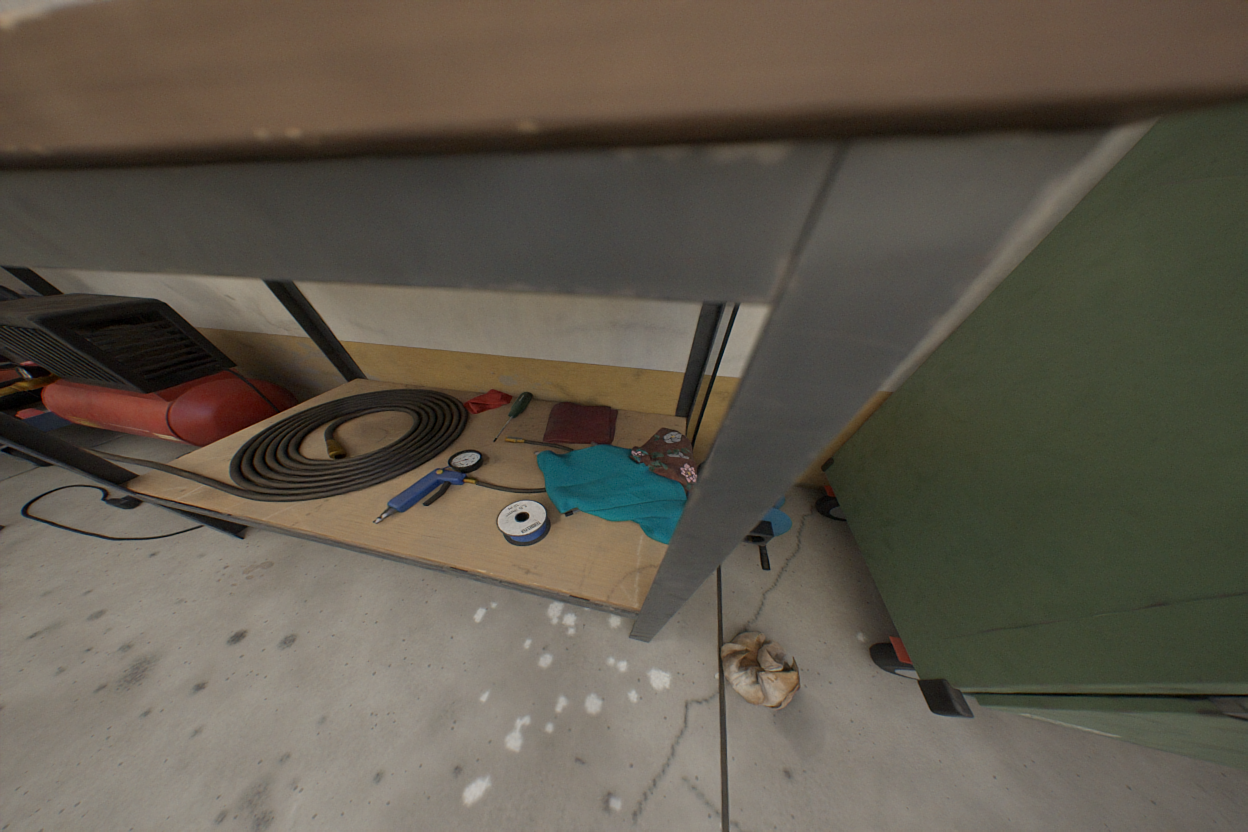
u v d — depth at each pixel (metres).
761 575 0.630
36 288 0.792
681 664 0.503
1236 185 0.229
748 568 0.643
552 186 0.063
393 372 0.850
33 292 0.940
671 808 0.380
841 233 0.059
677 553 0.198
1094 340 0.289
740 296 0.071
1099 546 0.257
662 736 0.433
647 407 0.739
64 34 0.053
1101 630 0.247
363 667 0.498
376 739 0.429
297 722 0.443
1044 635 0.280
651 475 0.537
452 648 0.521
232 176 0.076
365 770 0.405
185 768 0.406
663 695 0.470
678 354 0.611
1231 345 0.216
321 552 0.669
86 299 0.616
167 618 0.557
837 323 0.071
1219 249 0.230
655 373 0.657
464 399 0.794
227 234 0.089
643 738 0.431
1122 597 0.240
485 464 0.583
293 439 0.628
